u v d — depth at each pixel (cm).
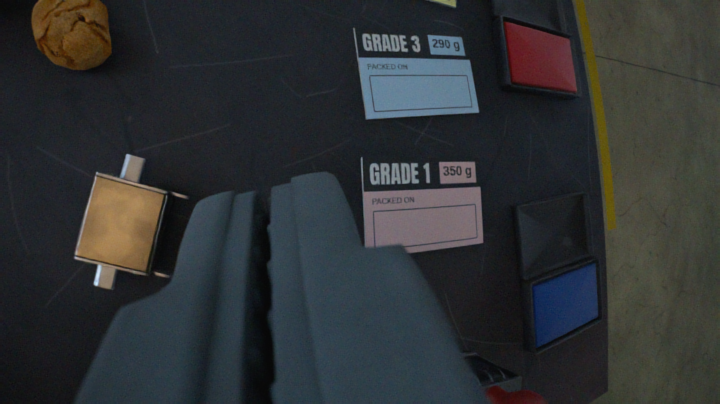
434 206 30.6
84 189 20.5
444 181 31.2
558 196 36.5
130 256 18.9
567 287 34.7
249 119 25.5
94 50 19.4
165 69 23.4
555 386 34.9
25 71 19.5
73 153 20.4
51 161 19.8
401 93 30.4
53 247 19.3
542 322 32.9
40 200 19.3
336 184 5.7
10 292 18.0
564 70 37.9
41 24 17.8
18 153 19.0
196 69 24.2
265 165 25.6
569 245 36.9
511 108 35.7
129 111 22.1
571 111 39.7
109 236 18.5
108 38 20.6
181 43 23.9
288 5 27.5
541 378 34.1
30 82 19.6
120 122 21.8
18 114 19.2
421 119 31.2
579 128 40.0
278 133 26.2
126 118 22.0
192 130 23.8
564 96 38.1
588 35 181.6
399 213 29.2
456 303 30.8
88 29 18.8
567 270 34.7
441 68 32.4
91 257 18.0
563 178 37.9
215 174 24.1
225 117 24.8
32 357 18.0
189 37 24.2
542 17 39.1
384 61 30.1
